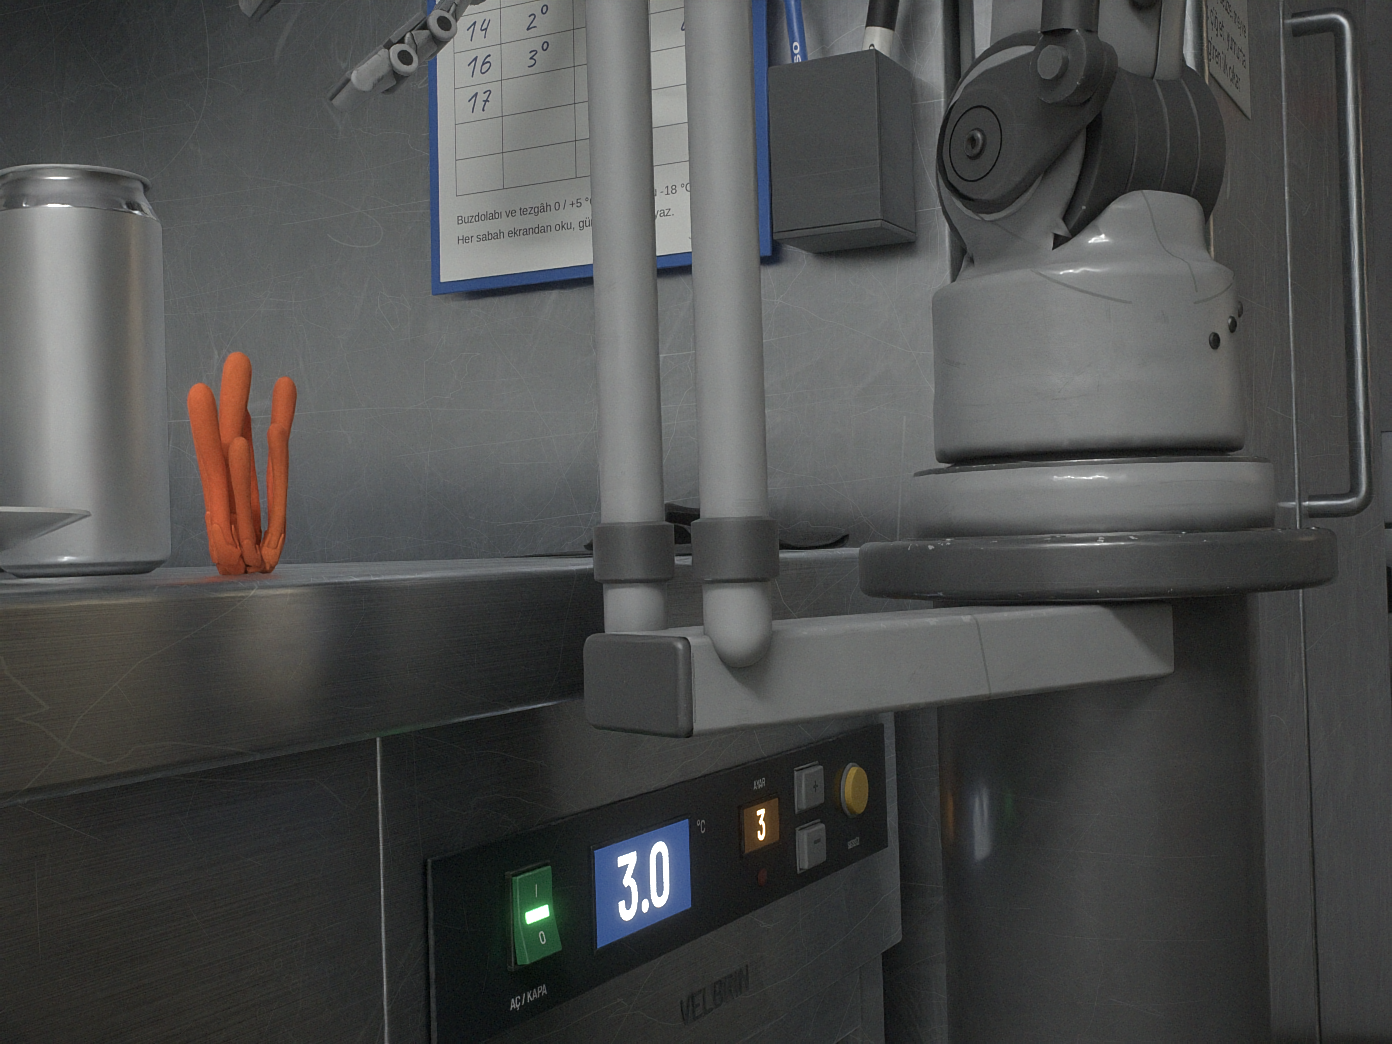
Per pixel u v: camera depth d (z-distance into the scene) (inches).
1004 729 22.61
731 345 16.89
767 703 17.44
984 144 22.99
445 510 40.22
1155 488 21.71
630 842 23.87
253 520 20.86
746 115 17.03
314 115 42.03
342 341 41.66
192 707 15.43
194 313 43.94
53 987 15.01
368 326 41.28
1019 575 21.29
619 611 18.24
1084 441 22.15
